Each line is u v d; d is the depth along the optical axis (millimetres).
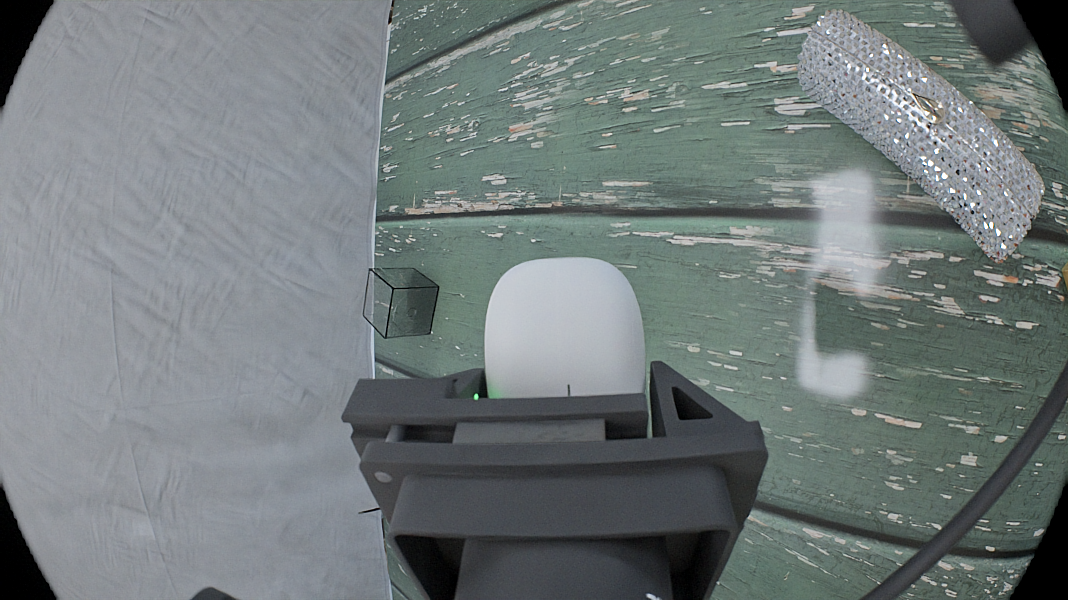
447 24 672
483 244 625
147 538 564
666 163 434
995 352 235
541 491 113
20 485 365
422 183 724
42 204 426
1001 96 208
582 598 91
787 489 359
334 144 774
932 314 275
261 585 720
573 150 513
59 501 441
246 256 691
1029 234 208
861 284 316
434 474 120
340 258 808
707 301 413
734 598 388
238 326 691
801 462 351
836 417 331
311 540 798
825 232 335
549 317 167
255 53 644
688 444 115
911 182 280
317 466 805
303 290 761
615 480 113
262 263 710
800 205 348
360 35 774
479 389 182
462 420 133
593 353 166
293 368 766
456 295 671
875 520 300
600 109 484
